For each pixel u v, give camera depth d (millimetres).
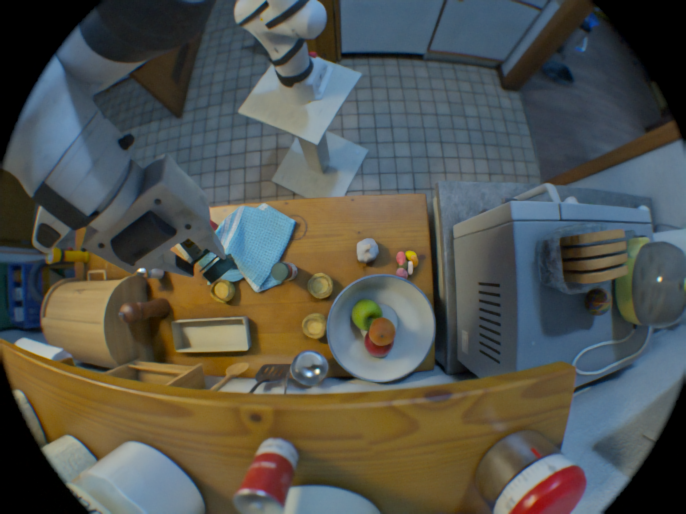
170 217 203
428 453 142
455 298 602
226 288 625
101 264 650
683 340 361
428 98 1544
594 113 1545
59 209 120
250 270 604
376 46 1413
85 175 124
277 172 1516
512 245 357
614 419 260
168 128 1548
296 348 639
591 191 611
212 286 617
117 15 68
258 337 641
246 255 602
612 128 1540
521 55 1240
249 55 1565
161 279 647
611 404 302
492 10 994
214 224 598
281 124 818
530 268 347
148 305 566
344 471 142
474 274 491
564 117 1541
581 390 377
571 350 342
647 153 590
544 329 344
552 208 352
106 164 137
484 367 447
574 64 1565
